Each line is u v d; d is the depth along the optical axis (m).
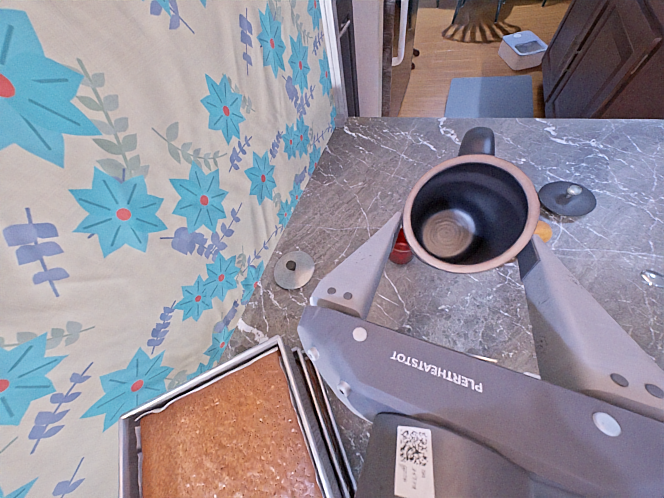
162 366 0.337
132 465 0.255
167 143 0.278
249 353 0.273
